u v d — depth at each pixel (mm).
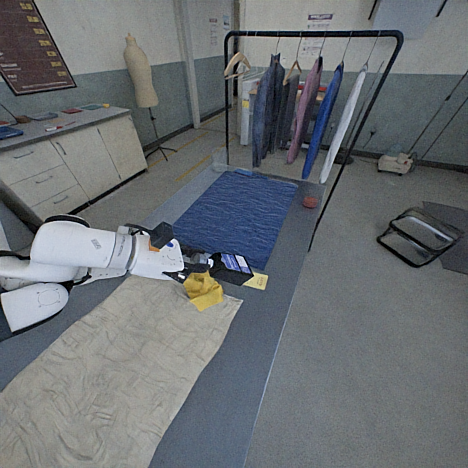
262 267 870
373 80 2942
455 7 2348
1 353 638
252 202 1194
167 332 680
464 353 1429
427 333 1510
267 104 1340
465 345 1464
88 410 544
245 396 565
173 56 3540
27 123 2047
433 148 3203
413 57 2678
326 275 1851
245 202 1193
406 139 3248
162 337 668
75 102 2493
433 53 2604
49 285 419
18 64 2015
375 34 1067
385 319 1574
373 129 3279
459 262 1974
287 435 1124
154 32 3109
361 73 1111
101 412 541
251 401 558
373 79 2935
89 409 545
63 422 530
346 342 1453
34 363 617
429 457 1092
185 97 4114
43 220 2075
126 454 492
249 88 3165
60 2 2151
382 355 1401
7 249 423
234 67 6479
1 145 1664
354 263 1951
